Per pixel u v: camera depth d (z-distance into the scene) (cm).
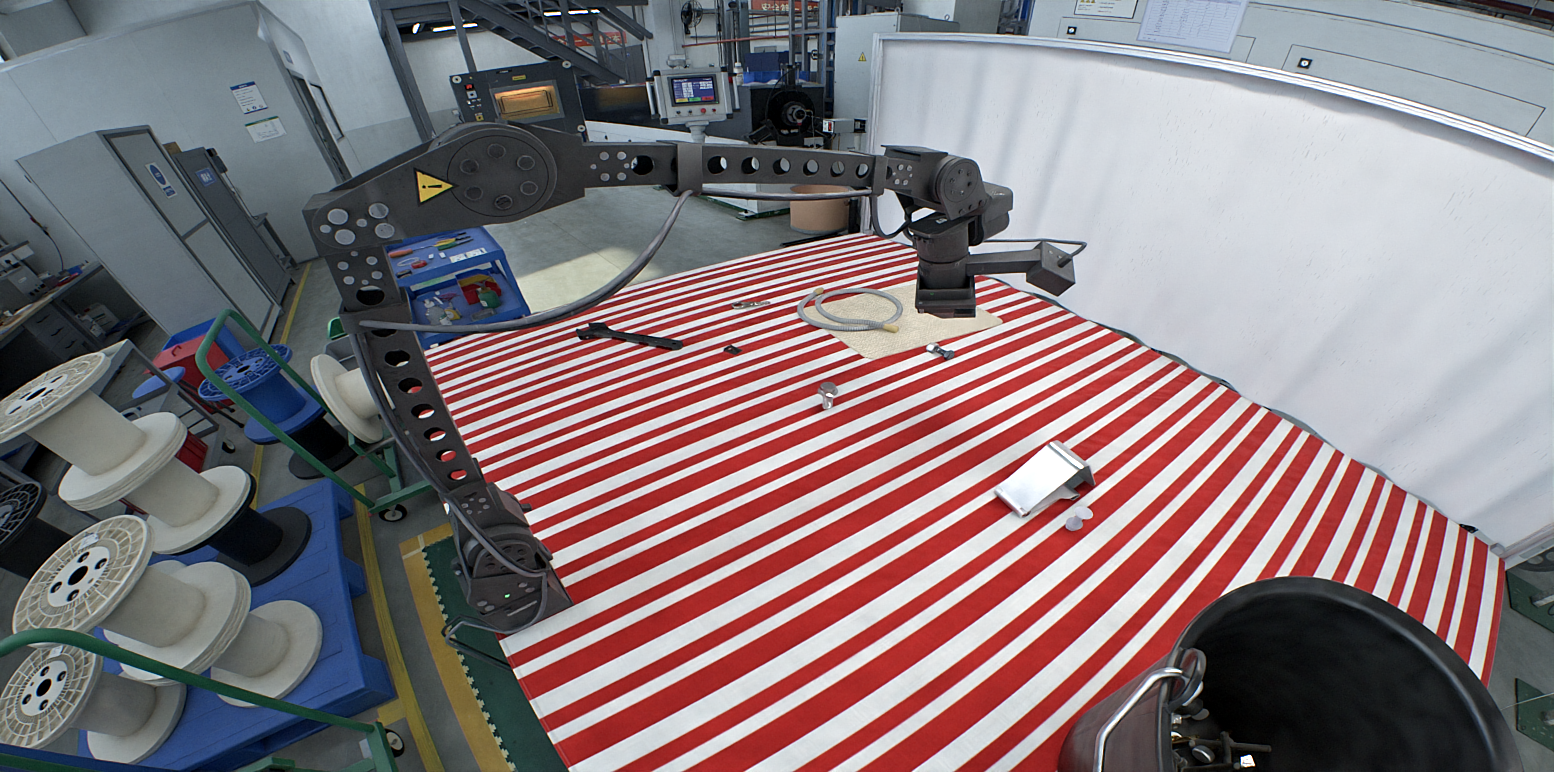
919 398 86.0
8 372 172.1
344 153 441.3
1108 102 76.8
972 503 69.1
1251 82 57.6
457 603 140.2
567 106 540.3
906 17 259.7
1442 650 26.2
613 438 77.4
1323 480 73.2
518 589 48.5
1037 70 81.3
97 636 99.8
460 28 425.5
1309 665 35.1
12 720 56.3
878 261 130.7
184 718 88.5
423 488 157.2
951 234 50.1
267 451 188.5
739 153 31.9
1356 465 76.3
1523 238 41.6
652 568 60.4
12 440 86.3
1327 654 33.6
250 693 68.3
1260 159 64.4
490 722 114.1
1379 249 58.3
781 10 856.6
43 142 175.3
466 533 42.1
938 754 44.7
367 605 136.9
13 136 157.1
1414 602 54.6
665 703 48.0
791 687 49.9
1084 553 62.9
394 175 19.4
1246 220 72.9
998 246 118.1
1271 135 60.7
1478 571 57.6
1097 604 57.2
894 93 110.2
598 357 94.4
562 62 491.3
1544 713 98.7
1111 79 73.2
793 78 311.7
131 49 177.4
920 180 43.2
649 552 62.1
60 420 68.2
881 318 105.8
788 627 55.2
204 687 59.7
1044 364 95.3
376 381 27.1
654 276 313.5
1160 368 96.5
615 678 49.7
